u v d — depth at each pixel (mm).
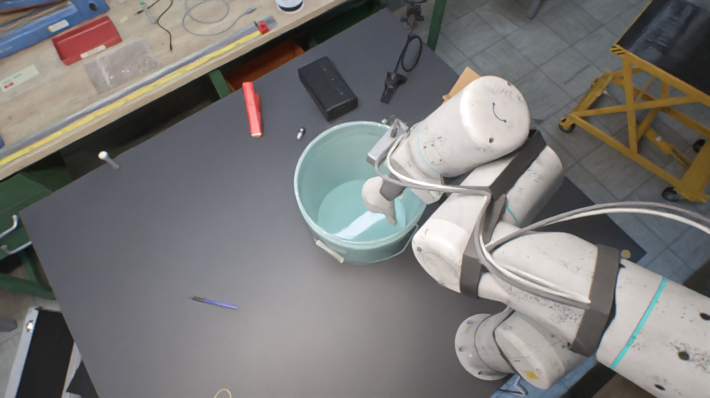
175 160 1232
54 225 1150
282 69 1371
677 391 335
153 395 975
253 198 1181
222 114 1299
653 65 1642
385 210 844
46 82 1289
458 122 468
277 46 2076
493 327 791
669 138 2241
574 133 2256
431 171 568
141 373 994
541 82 2398
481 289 438
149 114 2085
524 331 637
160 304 1061
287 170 1217
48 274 1094
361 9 2227
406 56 1391
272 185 1197
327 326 1037
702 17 1744
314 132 1270
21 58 1329
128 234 1138
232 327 1037
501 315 787
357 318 1044
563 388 1743
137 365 1002
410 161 581
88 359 1008
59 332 1649
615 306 360
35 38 1334
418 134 563
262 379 988
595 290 366
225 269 1097
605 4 2650
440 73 1361
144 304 1061
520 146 508
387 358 1006
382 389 978
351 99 1245
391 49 1404
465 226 446
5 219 1342
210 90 2125
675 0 1785
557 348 616
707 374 319
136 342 1023
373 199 816
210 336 1028
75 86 1282
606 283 368
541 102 2341
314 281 1083
